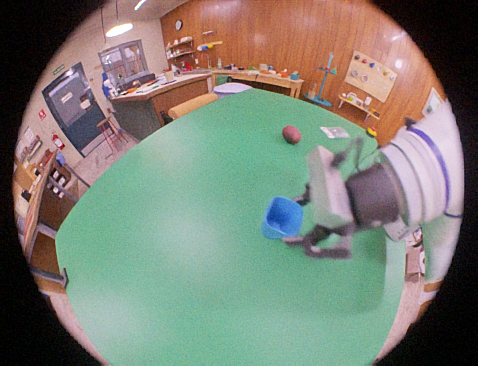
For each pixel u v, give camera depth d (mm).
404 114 678
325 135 542
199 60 1942
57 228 423
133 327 107
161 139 491
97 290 131
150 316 138
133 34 991
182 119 605
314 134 535
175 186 339
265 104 748
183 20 1151
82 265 154
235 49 1502
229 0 691
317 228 135
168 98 675
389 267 165
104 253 199
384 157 77
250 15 887
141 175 364
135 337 90
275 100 826
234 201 315
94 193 310
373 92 873
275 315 160
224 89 1242
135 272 192
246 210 301
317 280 196
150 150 446
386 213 67
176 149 442
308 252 129
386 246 207
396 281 127
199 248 244
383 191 70
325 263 216
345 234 104
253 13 842
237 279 208
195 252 238
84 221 238
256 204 311
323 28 647
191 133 508
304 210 300
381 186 72
